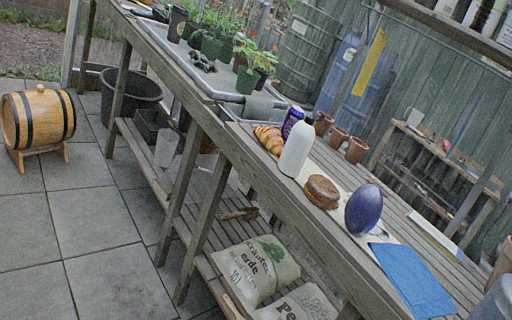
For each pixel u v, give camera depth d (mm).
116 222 1519
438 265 827
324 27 3042
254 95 1370
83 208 1489
